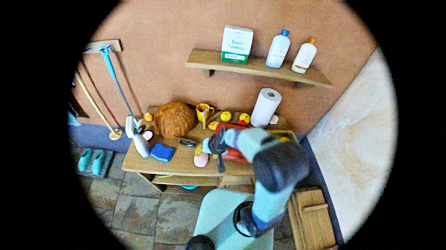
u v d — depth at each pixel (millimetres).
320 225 737
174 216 1028
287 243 1000
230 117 820
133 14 426
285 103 893
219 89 774
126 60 577
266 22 510
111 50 507
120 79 652
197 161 625
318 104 916
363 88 681
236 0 441
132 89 715
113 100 758
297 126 1110
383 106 554
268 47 598
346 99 815
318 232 705
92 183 1004
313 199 858
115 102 773
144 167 571
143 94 752
